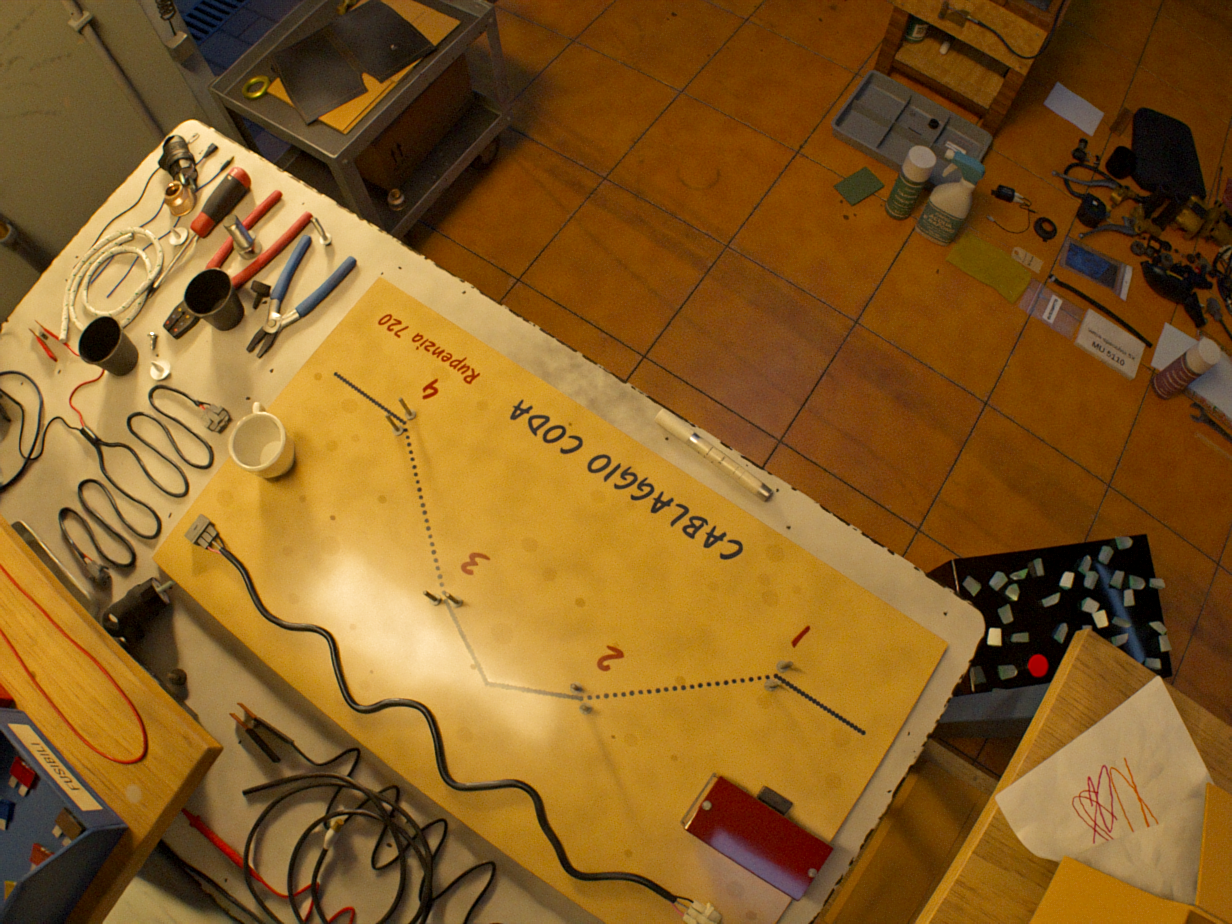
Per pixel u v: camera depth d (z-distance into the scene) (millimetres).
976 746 1488
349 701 758
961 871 623
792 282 1826
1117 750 649
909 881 1149
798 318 1796
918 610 798
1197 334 1772
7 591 456
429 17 1513
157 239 957
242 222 955
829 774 734
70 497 854
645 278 1835
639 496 827
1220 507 1628
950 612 796
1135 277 1825
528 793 729
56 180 1289
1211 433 1687
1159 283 1757
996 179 1919
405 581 804
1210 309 1767
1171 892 587
